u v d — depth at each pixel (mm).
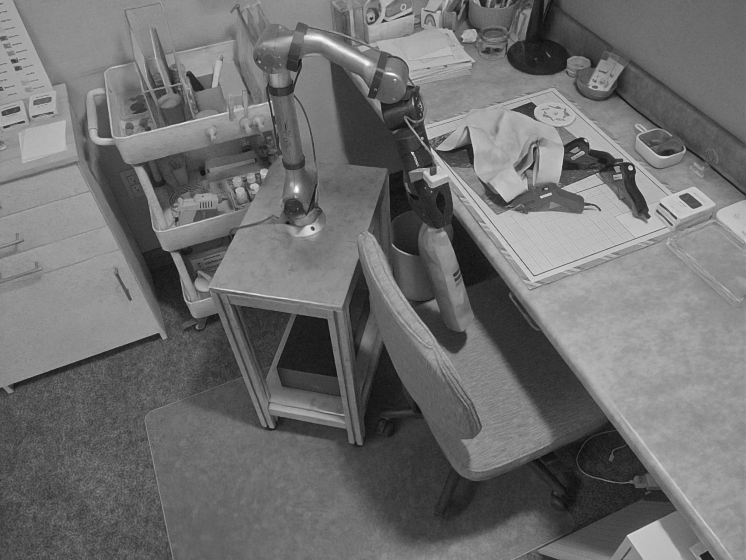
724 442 1056
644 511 1585
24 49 1658
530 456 1413
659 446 1057
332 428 1907
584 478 1764
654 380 1140
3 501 1810
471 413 1176
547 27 1939
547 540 1660
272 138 2131
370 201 1563
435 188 1268
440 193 1287
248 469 1835
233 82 1795
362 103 2236
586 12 1782
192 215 1866
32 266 1728
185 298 2063
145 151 1603
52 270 1768
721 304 1243
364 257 1250
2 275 1710
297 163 1363
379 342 1932
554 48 1857
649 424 1084
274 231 1512
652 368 1156
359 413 1720
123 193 2106
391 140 2407
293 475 1816
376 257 1235
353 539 1689
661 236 1362
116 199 2111
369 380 1846
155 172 2028
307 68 2055
